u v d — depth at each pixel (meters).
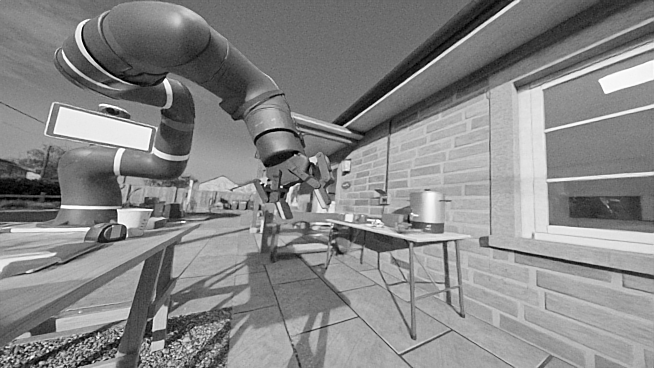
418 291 1.461
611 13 0.832
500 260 1.070
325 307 1.162
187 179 14.959
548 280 0.898
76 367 0.681
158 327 0.751
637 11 0.770
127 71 0.250
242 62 0.235
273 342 0.848
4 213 4.723
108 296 1.154
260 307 1.124
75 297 0.229
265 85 0.271
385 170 2.047
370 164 2.306
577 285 0.821
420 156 1.657
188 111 0.522
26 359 0.699
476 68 1.297
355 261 2.177
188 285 1.358
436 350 0.853
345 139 2.497
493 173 1.147
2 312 0.176
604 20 0.842
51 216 4.638
